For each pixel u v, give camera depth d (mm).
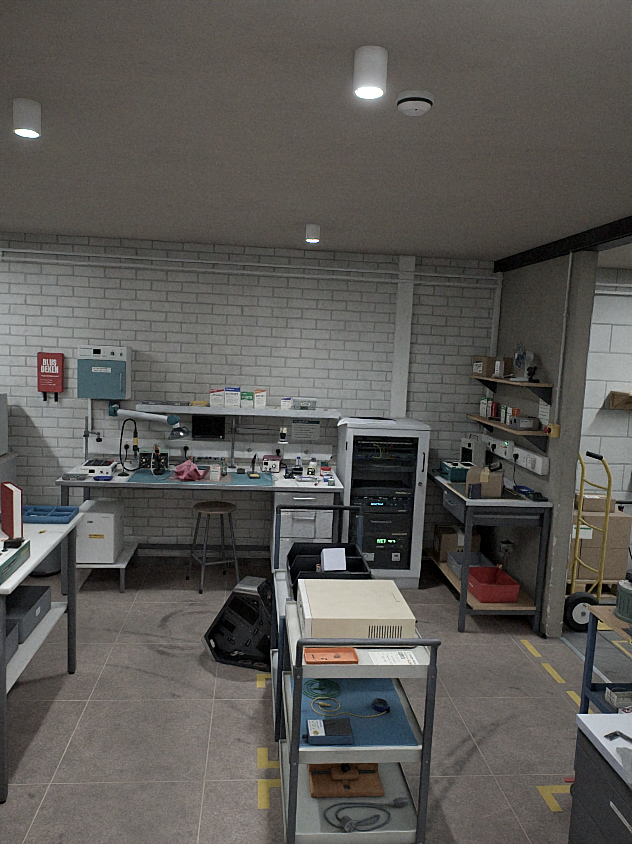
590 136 2080
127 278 4792
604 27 1390
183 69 1708
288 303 4920
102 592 4472
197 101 1933
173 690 3270
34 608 3022
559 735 3037
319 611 2213
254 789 2575
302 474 4814
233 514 5085
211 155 2494
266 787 2589
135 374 4883
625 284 5085
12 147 2510
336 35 1482
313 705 2354
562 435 3959
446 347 5075
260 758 2768
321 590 2403
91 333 4816
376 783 2357
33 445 4879
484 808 2528
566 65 1580
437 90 1769
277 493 4407
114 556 4481
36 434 4870
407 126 2066
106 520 4410
